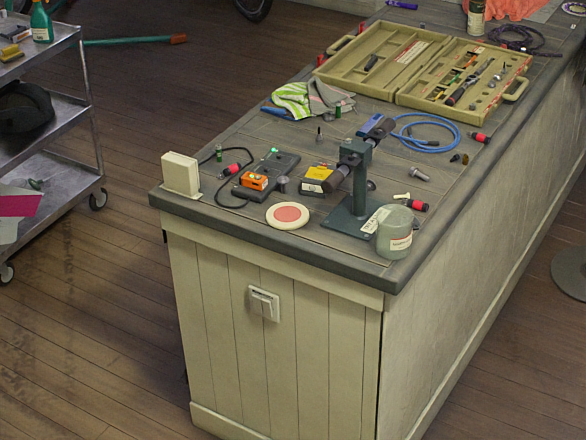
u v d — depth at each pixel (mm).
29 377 2882
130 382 2861
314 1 5214
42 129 3257
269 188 2144
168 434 2680
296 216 2067
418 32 2812
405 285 2010
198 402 2637
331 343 2146
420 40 2805
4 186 3529
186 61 4695
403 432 2472
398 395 2302
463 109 2400
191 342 2478
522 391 2767
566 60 2719
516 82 2554
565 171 3469
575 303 3086
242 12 5123
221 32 4973
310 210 2101
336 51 2693
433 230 2024
